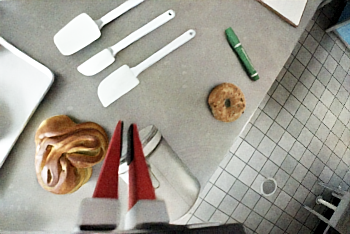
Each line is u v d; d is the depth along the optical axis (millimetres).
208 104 351
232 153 1298
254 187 1330
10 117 296
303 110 1385
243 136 1309
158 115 337
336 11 1431
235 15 357
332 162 1440
